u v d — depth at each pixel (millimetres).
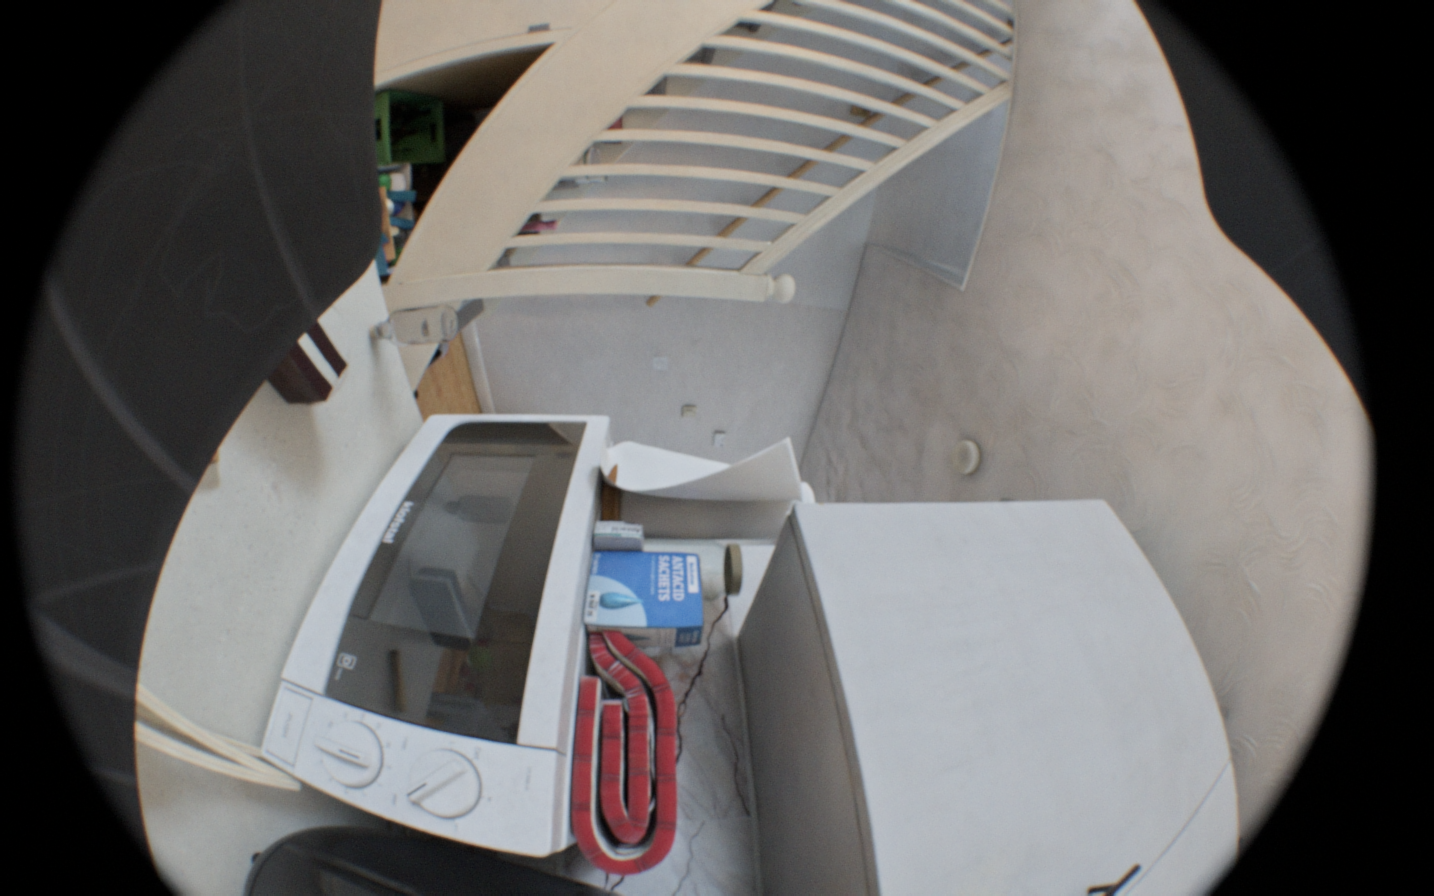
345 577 256
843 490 2166
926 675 246
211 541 139
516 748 190
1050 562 333
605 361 2271
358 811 205
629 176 1552
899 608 294
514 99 699
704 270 1118
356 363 303
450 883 129
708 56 1025
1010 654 254
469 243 991
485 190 883
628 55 645
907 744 206
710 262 1888
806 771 273
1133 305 493
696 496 358
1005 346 966
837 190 937
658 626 297
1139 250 428
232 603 150
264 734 141
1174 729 142
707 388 2434
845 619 286
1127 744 157
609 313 2063
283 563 212
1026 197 733
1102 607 280
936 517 380
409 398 409
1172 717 154
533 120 756
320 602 232
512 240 1006
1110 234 496
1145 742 149
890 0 451
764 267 1105
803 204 1666
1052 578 316
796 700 324
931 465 1383
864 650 265
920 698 232
